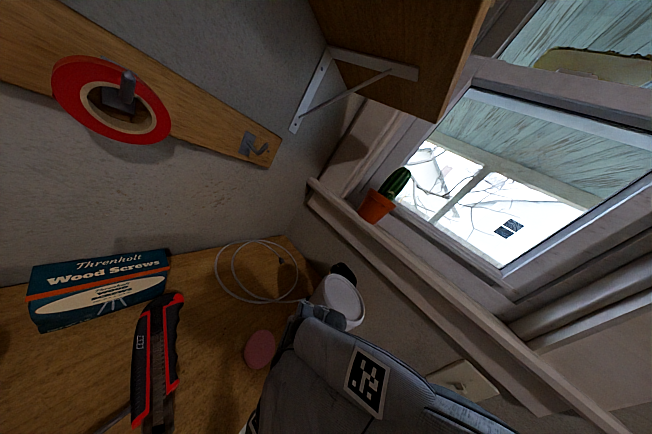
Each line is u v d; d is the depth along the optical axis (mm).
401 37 166
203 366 198
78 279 155
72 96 111
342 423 51
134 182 197
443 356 333
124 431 140
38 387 135
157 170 205
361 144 399
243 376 211
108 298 175
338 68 289
